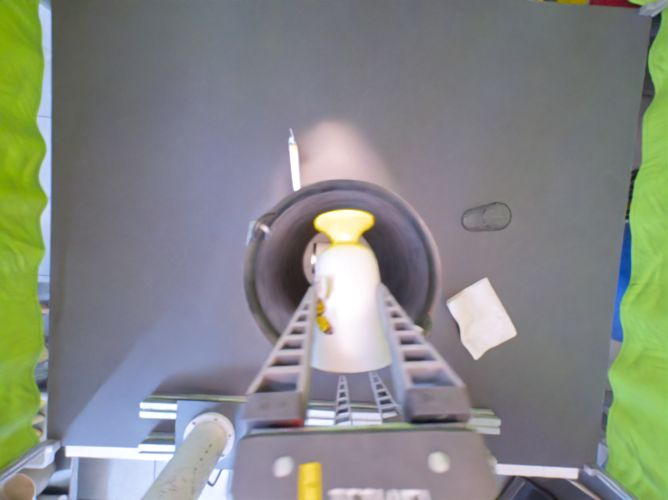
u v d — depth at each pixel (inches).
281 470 3.54
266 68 23.07
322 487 3.39
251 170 23.49
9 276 21.47
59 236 23.40
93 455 24.62
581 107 23.89
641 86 23.91
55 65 22.66
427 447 3.71
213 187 23.49
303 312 6.70
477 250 24.35
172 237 23.63
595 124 24.00
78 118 22.92
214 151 23.33
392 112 23.52
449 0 23.13
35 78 22.16
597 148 24.11
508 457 25.46
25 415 23.07
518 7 23.30
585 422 25.46
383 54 23.24
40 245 23.05
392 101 23.47
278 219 14.03
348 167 23.68
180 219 23.57
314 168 23.61
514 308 24.71
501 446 25.39
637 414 23.43
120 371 24.15
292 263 21.04
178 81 22.95
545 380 25.15
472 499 3.25
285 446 3.81
